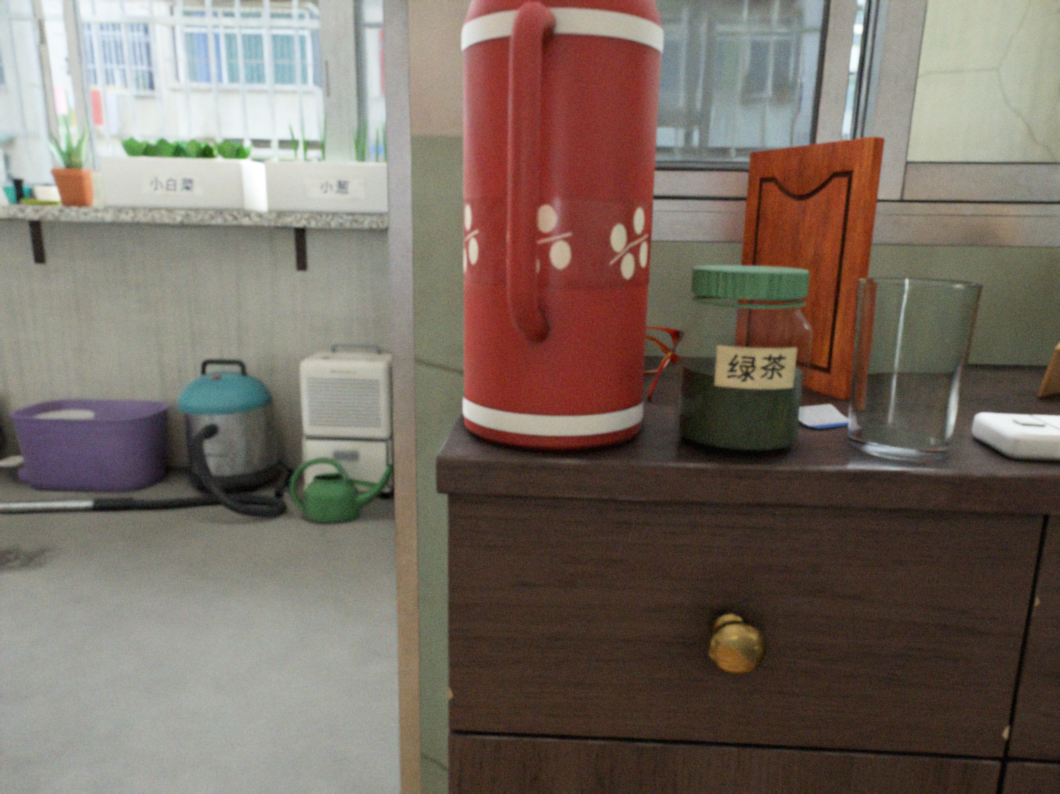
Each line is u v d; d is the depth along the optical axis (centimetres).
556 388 45.3
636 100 43.3
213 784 129.9
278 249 272.0
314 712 148.8
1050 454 46.5
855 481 44.8
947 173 82.2
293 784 130.1
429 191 78.9
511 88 37.8
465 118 46.0
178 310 278.3
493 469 45.5
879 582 47.0
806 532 46.5
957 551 46.4
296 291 275.1
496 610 48.5
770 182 69.6
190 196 248.9
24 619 181.3
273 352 280.5
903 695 48.7
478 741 50.6
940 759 49.6
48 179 280.5
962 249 78.2
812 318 65.1
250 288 275.5
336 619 183.0
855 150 59.5
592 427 46.2
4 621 180.4
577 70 41.4
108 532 230.8
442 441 84.9
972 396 64.8
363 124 272.0
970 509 45.0
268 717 147.1
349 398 252.7
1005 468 45.3
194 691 154.8
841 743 49.6
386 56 76.2
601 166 42.9
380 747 139.3
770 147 79.2
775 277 43.9
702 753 50.2
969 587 46.9
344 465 258.0
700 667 48.8
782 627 48.0
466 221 47.0
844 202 60.9
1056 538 46.0
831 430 53.0
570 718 50.0
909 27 79.2
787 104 78.1
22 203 268.4
